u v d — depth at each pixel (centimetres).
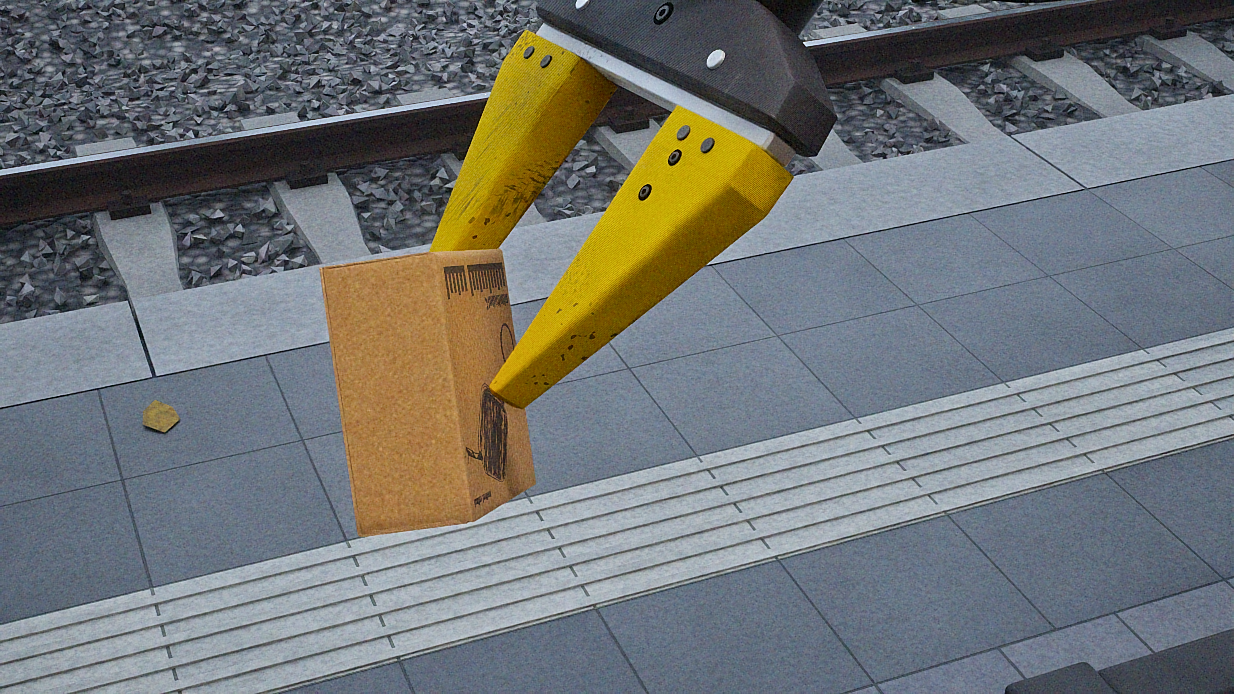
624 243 44.1
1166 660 87.1
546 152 50.8
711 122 43.7
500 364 48.0
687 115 44.6
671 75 45.7
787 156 42.8
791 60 42.9
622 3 49.1
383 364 43.5
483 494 44.8
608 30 49.0
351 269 43.5
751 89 42.7
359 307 43.5
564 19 51.2
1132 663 86.9
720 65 44.1
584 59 50.7
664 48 46.4
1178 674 86.2
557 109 50.5
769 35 43.4
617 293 43.9
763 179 42.6
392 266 43.4
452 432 43.5
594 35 49.5
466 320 45.3
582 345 44.9
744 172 42.3
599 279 44.2
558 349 44.9
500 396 45.7
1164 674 86.2
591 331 44.6
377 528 43.8
